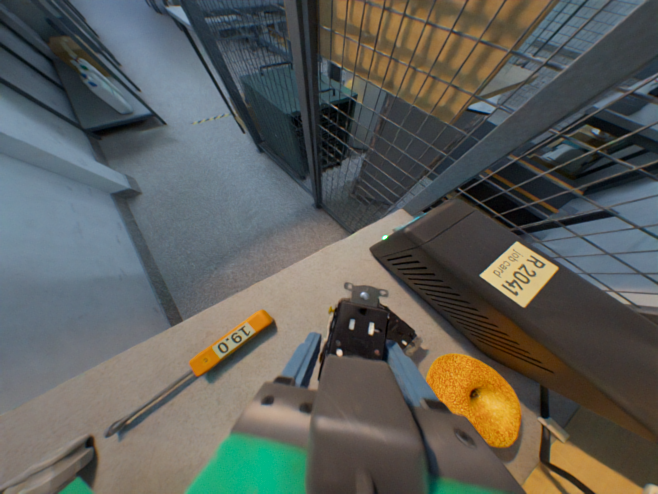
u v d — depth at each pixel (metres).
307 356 0.089
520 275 0.137
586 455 0.173
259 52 2.605
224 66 0.971
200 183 1.426
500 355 0.184
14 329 0.502
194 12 0.748
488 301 0.133
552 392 0.212
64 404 0.191
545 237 0.749
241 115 1.240
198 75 2.227
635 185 0.764
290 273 0.266
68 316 0.614
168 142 1.636
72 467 0.158
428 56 0.256
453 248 0.146
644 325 0.124
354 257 0.281
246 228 1.253
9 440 0.178
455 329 0.239
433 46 0.245
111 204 1.184
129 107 1.575
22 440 0.178
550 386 0.152
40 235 0.720
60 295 0.637
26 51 1.747
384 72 0.319
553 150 1.218
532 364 0.149
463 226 0.156
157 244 1.174
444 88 0.267
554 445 0.189
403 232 0.157
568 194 0.743
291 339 0.227
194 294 1.039
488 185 0.750
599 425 0.186
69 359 0.546
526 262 0.142
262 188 1.426
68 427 0.183
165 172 1.466
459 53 0.230
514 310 0.126
